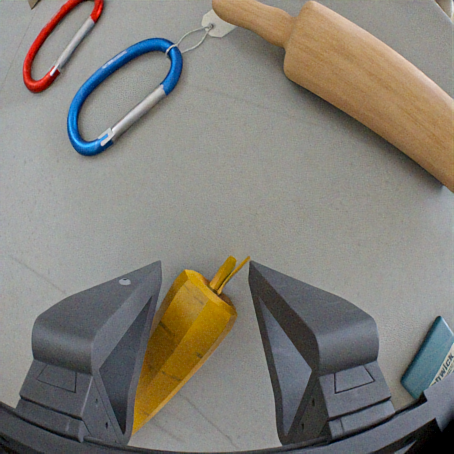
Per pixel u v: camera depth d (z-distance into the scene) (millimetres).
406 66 124
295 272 146
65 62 185
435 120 117
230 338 141
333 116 164
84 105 179
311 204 153
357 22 178
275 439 124
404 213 146
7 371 141
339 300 83
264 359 137
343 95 138
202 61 178
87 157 170
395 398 120
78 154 171
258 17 151
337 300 83
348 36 129
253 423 128
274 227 153
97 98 179
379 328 133
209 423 130
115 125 166
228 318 118
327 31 130
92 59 187
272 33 151
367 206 150
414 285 136
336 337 64
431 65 167
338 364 62
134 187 164
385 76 124
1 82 194
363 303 138
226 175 161
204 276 150
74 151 172
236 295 146
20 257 160
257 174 160
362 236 147
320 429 53
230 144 165
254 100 170
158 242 156
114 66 177
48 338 63
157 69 180
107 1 199
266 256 150
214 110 170
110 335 75
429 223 143
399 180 151
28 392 52
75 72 186
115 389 87
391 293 137
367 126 147
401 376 123
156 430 130
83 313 75
